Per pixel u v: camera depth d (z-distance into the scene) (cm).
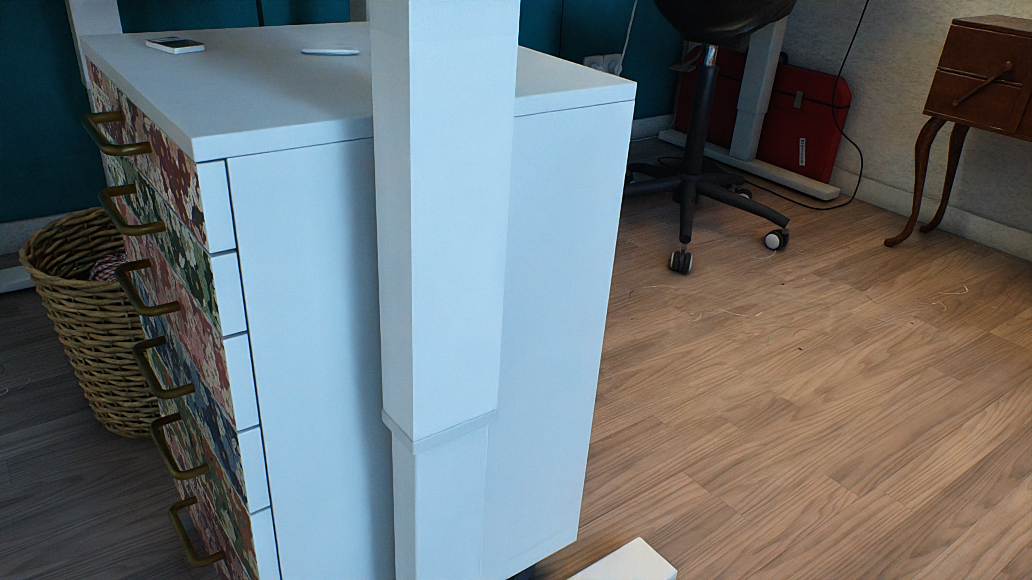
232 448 60.9
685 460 119.8
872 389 140.6
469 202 51.7
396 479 64.4
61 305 102.6
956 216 209.8
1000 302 175.6
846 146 232.1
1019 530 110.5
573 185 68.5
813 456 122.5
